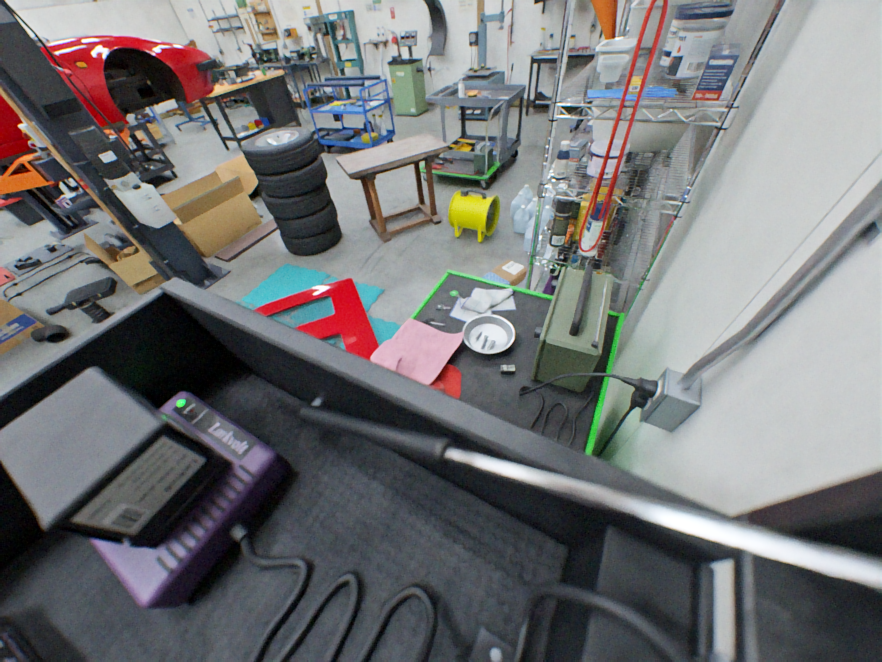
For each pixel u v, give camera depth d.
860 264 0.285
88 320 2.956
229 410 0.379
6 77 1.848
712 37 0.861
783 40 0.695
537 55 5.014
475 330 0.952
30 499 0.194
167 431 0.228
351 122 6.621
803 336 0.327
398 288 2.807
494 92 4.019
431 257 3.072
